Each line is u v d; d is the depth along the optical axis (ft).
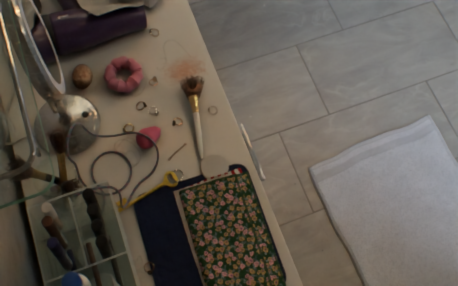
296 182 6.626
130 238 3.685
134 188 3.809
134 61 4.130
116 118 4.028
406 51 7.448
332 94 7.129
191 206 3.747
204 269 3.584
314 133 6.897
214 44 7.344
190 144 3.975
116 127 4.000
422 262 6.294
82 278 2.887
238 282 3.561
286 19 7.559
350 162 6.730
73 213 3.200
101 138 3.960
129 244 3.669
